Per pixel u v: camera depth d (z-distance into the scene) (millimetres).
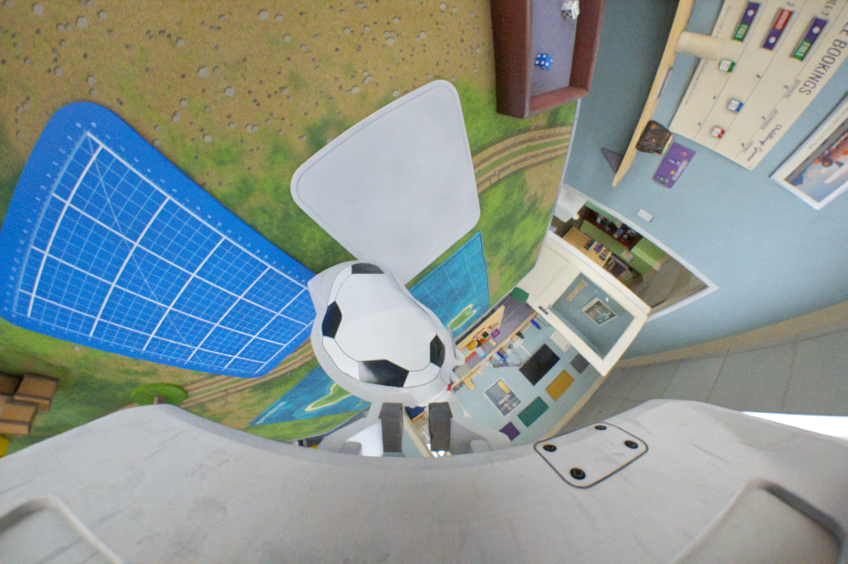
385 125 146
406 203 216
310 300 218
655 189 1003
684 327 1252
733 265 675
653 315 1577
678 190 850
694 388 939
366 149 151
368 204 189
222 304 146
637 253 4207
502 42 125
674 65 452
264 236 144
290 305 203
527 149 275
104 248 56
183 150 71
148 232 76
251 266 148
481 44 129
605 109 963
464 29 113
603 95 903
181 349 133
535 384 3057
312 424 519
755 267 534
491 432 57
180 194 82
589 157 1345
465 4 97
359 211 188
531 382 3096
